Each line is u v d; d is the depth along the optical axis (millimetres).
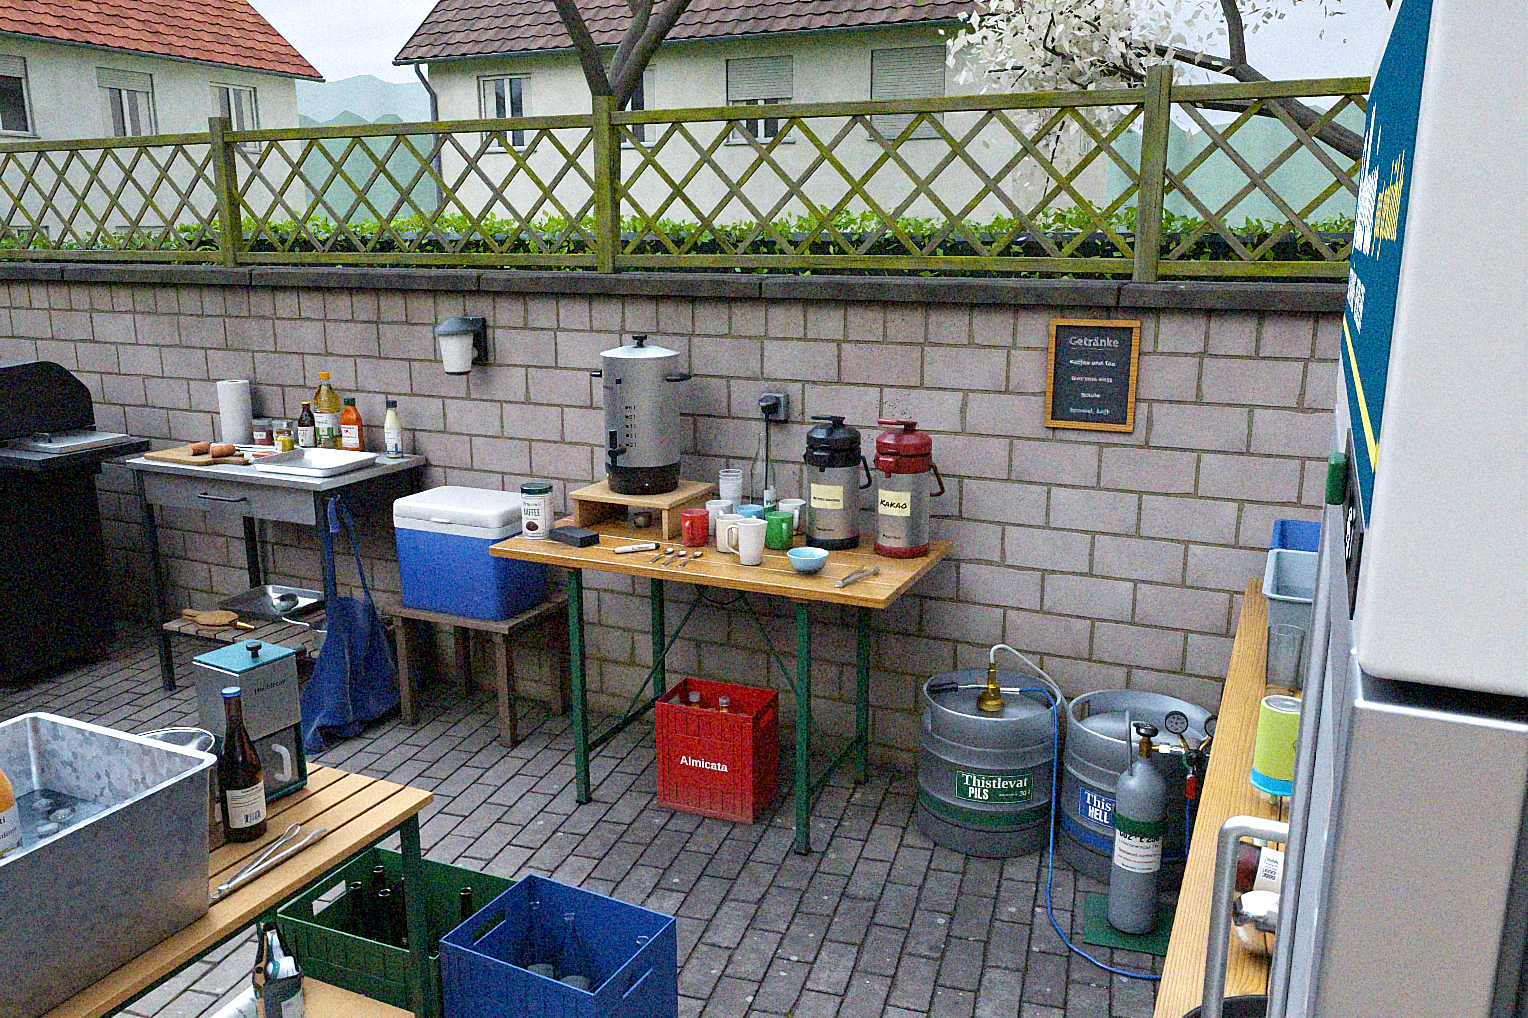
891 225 3458
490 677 4326
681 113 3649
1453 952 314
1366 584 306
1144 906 2798
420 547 3842
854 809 3449
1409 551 296
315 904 2970
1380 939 321
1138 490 3216
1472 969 313
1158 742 3059
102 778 1817
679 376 3411
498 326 3983
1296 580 2574
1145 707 3288
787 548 3321
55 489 4365
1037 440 3304
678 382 3499
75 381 4372
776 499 3684
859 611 3482
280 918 2405
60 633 4438
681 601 3912
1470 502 288
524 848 3235
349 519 3833
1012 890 3026
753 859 3178
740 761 3324
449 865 2597
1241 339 3027
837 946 2792
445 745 3881
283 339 4396
